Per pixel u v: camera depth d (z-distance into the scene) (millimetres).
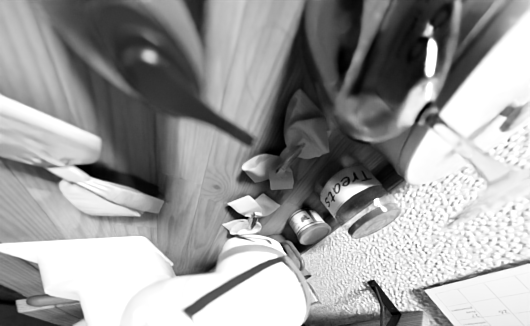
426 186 282
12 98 96
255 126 157
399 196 311
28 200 146
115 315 199
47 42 85
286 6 101
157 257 270
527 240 227
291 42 116
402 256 333
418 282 326
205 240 308
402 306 357
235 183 211
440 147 161
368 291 401
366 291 404
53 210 162
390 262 351
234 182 209
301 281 135
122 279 221
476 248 261
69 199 146
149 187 175
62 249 195
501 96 126
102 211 166
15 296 1226
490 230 247
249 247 137
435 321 324
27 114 92
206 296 89
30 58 87
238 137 71
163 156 153
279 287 102
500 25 88
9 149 104
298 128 165
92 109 111
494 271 255
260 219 309
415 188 293
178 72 50
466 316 280
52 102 103
